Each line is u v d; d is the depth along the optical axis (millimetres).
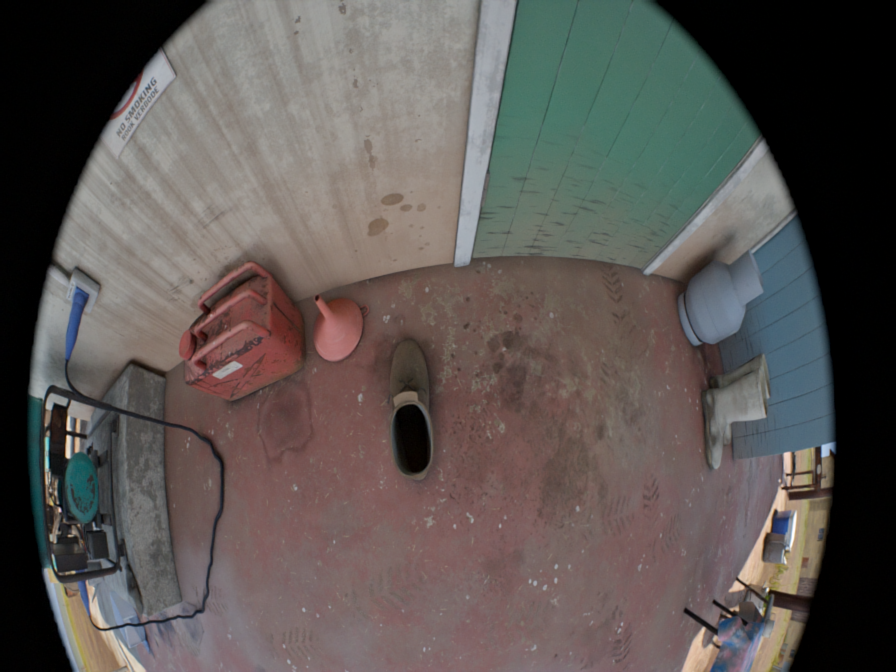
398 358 626
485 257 729
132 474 470
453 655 627
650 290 733
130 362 492
